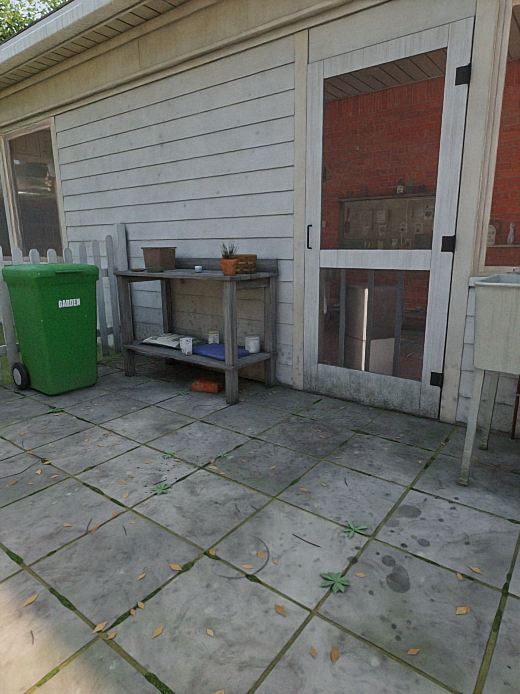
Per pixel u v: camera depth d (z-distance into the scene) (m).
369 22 2.370
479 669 1.070
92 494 1.837
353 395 2.848
